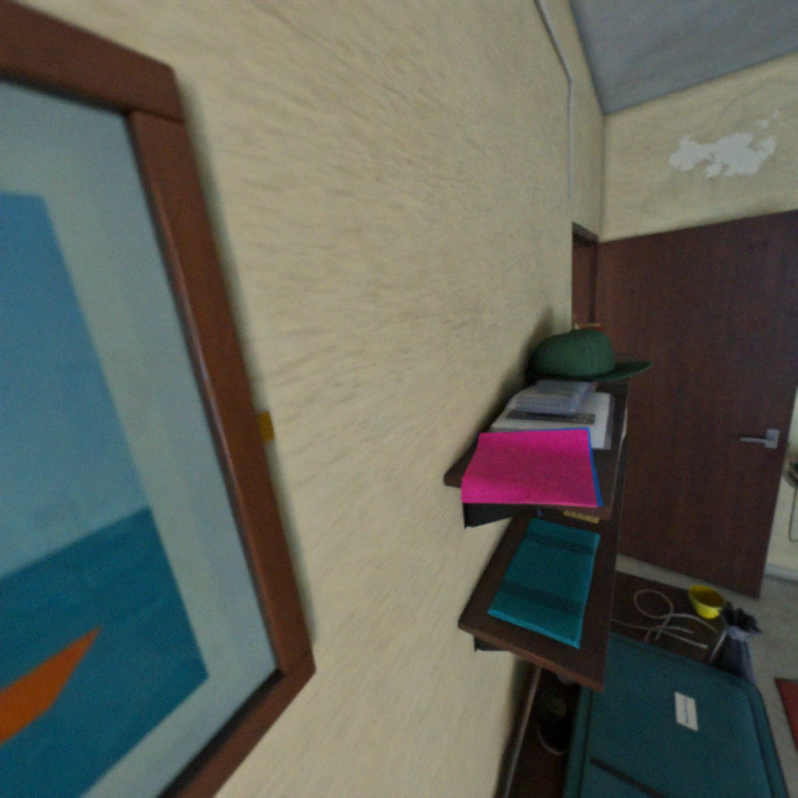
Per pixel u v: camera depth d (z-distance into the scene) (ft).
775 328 5.664
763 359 5.849
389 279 1.380
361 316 1.254
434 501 1.785
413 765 1.741
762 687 5.428
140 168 0.658
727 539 6.851
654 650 3.113
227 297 0.779
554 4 3.267
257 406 0.930
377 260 1.313
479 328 2.162
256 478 0.860
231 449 0.803
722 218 6.195
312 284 1.063
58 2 0.586
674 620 4.140
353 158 1.181
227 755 0.833
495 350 2.417
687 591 4.483
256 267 0.908
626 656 3.063
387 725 1.528
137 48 0.678
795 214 5.214
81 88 0.565
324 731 1.203
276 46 0.923
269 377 0.956
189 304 0.714
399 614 1.563
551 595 2.163
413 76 1.446
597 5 3.880
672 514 7.342
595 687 1.710
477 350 2.153
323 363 1.115
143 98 0.632
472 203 1.986
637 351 6.947
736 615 3.035
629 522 7.940
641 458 7.425
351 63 1.151
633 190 6.734
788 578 7.111
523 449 1.978
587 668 1.764
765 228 5.439
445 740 2.047
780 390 5.821
